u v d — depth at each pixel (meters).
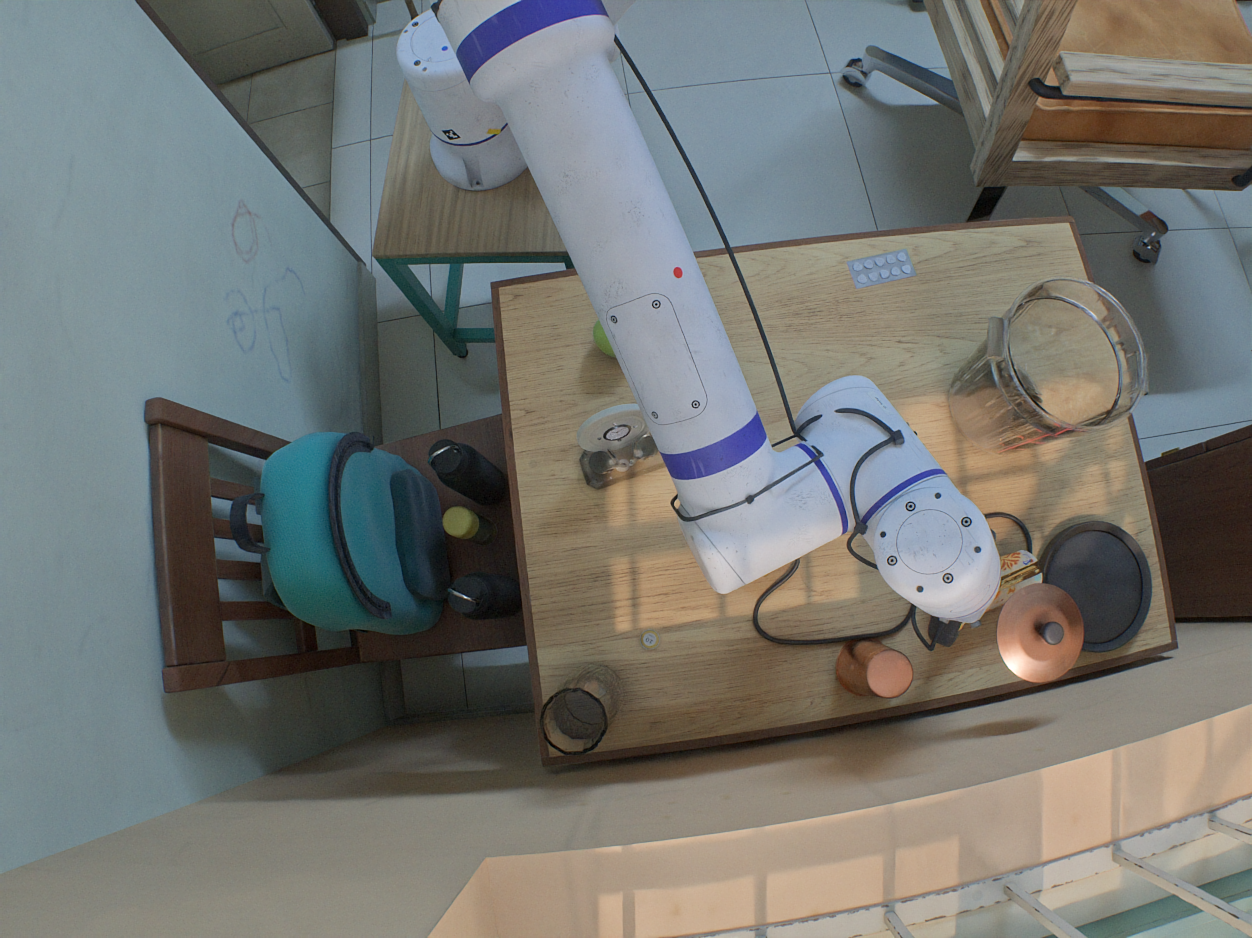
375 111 1.924
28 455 0.637
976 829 0.536
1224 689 0.610
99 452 0.754
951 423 0.905
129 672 0.748
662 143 1.844
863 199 1.781
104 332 0.780
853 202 1.781
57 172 0.696
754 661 0.864
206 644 0.848
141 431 0.840
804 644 0.860
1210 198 1.735
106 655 0.714
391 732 1.389
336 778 0.946
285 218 1.330
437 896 0.473
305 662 1.038
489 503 1.212
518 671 1.610
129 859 0.563
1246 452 0.893
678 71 1.888
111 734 0.694
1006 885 0.518
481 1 0.467
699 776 0.752
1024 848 0.530
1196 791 0.524
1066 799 0.535
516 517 0.915
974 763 0.606
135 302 0.847
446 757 1.051
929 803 0.544
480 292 1.790
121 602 0.757
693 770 0.784
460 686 1.611
